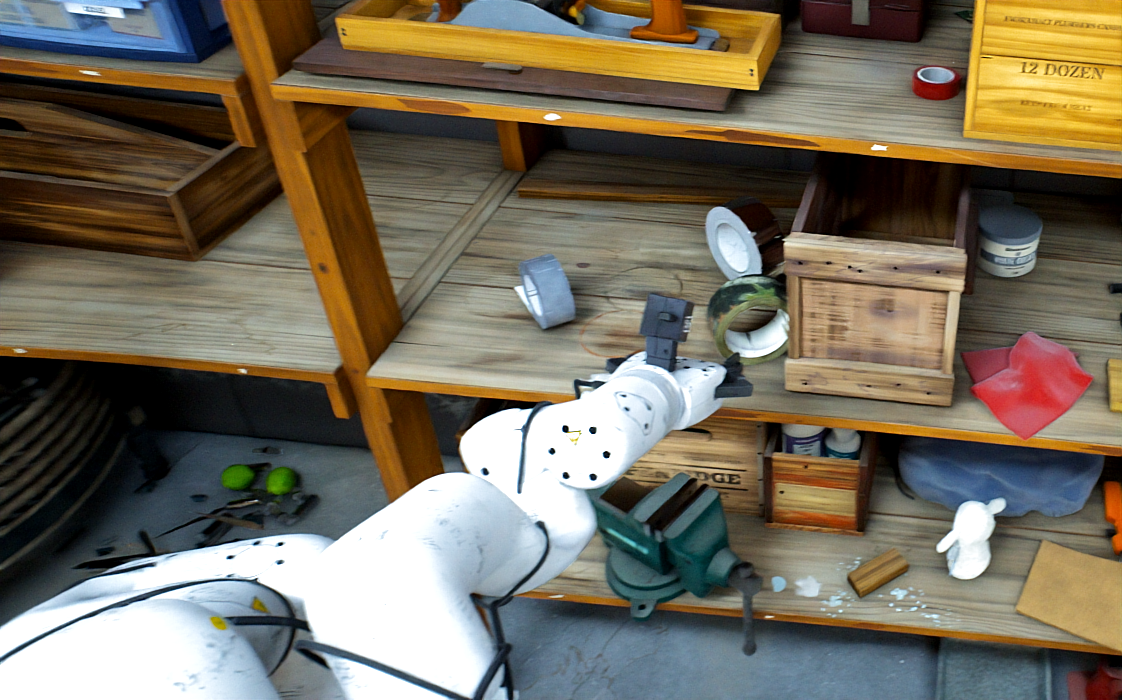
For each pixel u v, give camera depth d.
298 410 2.265
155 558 0.816
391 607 0.617
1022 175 1.803
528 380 1.329
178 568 0.801
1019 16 1.011
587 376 1.342
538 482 0.881
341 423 2.279
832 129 1.087
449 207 1.645
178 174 1.548
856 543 1.656
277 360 1.330
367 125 1.838
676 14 1.124
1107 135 1.079
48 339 1.337
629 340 1.406
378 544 0.630
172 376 2.231
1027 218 1.595
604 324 1.431
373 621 0.613
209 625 0.566
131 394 2.105
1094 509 1.749
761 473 1.629
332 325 1.296
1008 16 1.012
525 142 1.737
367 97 1.085
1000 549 1.665
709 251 1.592
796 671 1.936
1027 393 1.354
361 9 1.115
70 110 1.516
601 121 1.082
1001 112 1.072
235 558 0.810
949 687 1.927
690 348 1.400
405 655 0.617
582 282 1.506
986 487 1.681
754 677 1.921
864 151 1.080
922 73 1.184
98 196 1.435
